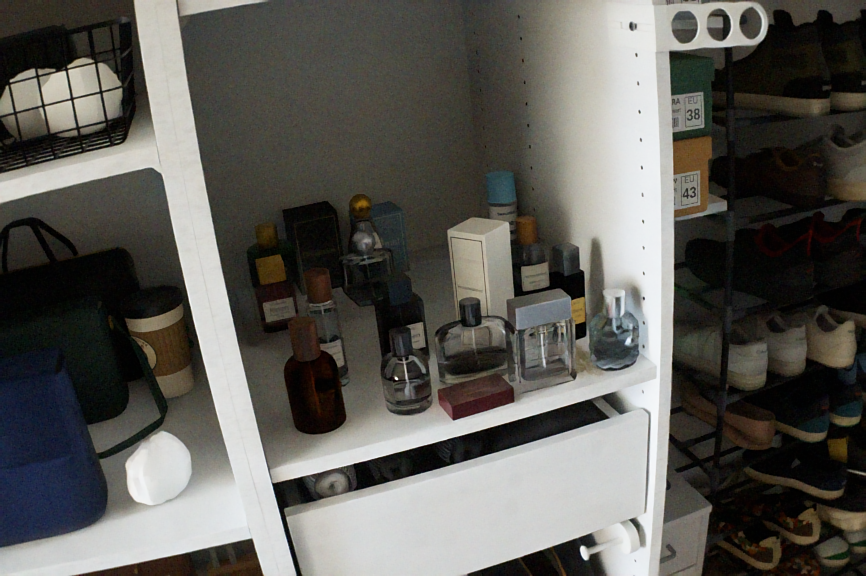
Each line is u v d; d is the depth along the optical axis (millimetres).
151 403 1108
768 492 1989
